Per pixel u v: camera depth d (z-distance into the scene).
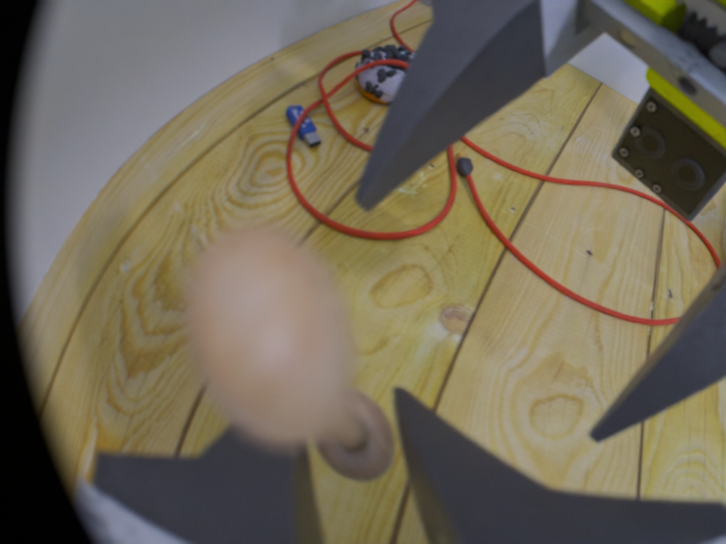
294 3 0.273
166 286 0.105
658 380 0.087
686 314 0.106
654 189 0.190
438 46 0.089
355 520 0.129
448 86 0.089
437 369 0.229
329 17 0.354
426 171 0.338
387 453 0.070
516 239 0.352
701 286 0.458
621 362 0.326
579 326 0.328
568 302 0.339
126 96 0.073
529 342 0.289
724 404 0.352
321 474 0.133
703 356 0.088
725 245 0.548
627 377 0.318
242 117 0.219
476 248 0.318
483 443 0.214
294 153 0.247
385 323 0.225
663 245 0.473
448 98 0.093
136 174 0.101
